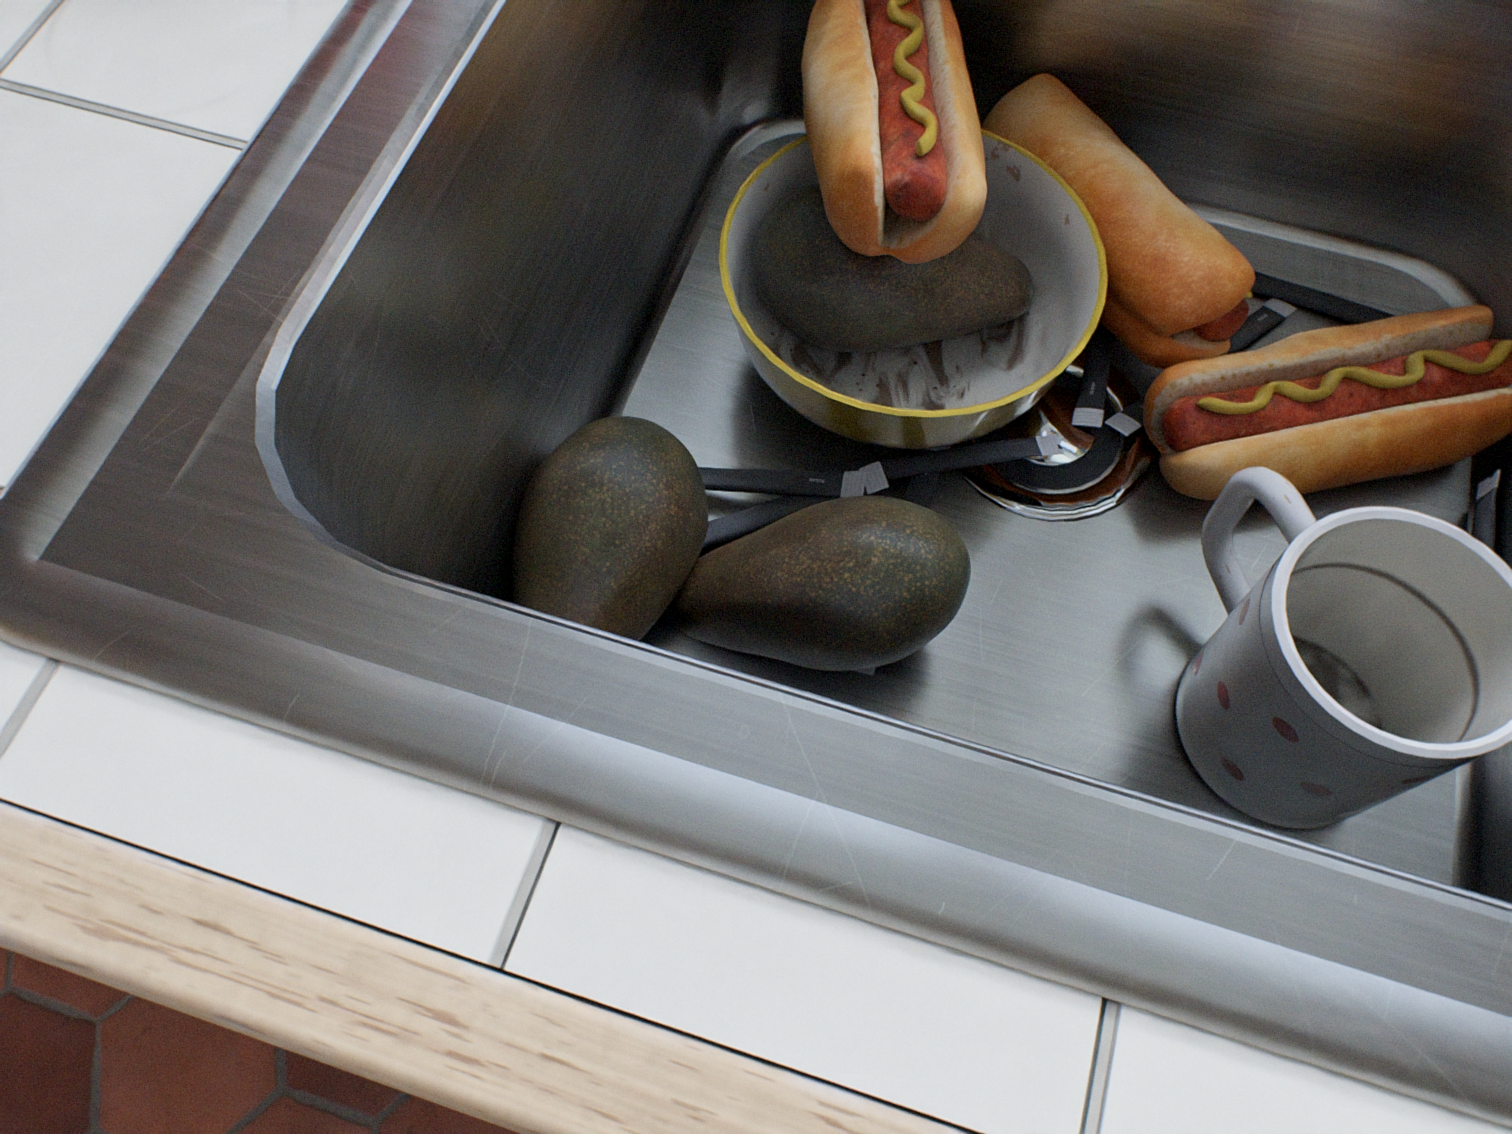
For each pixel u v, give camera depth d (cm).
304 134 29.3
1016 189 48.0
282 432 26.4
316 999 20.4
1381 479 47.9
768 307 47.0
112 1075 102.7
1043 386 42.2
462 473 37.0
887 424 42.1
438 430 34.7
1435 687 39.1
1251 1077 20.1
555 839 21.8
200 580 23.8
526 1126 19.7
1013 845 21.6
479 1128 101.2
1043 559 46.0
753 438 48.3
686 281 51.9
